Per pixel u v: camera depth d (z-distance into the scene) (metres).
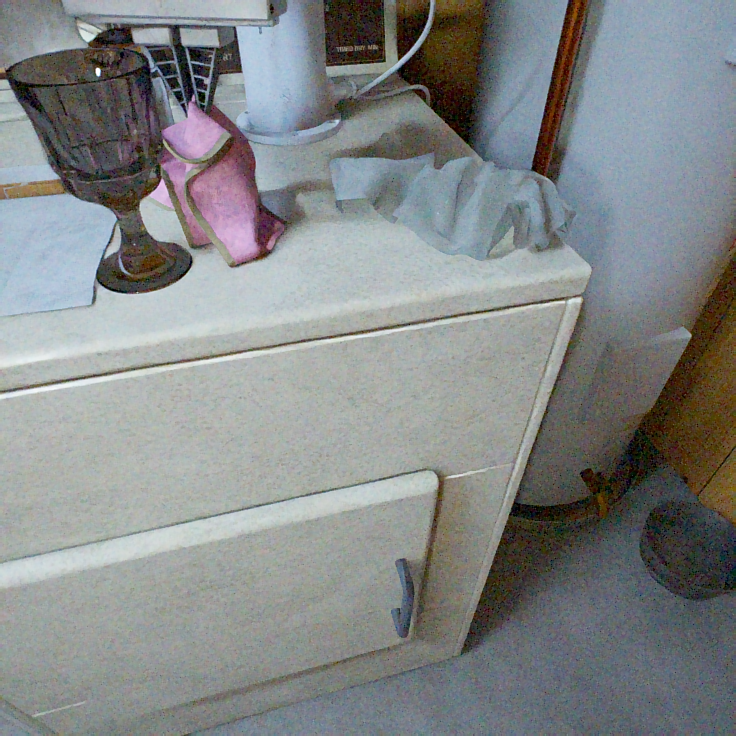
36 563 0.483
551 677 1.044
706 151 0.691
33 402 0.383
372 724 0.987
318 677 0.922
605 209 0.763
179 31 0.375
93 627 0.561
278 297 0.404
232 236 0.422
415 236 0.468
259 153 0.597
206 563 0.532
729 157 0.701
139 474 0.462
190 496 0.500
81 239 0.461
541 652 1.076
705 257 0.821
